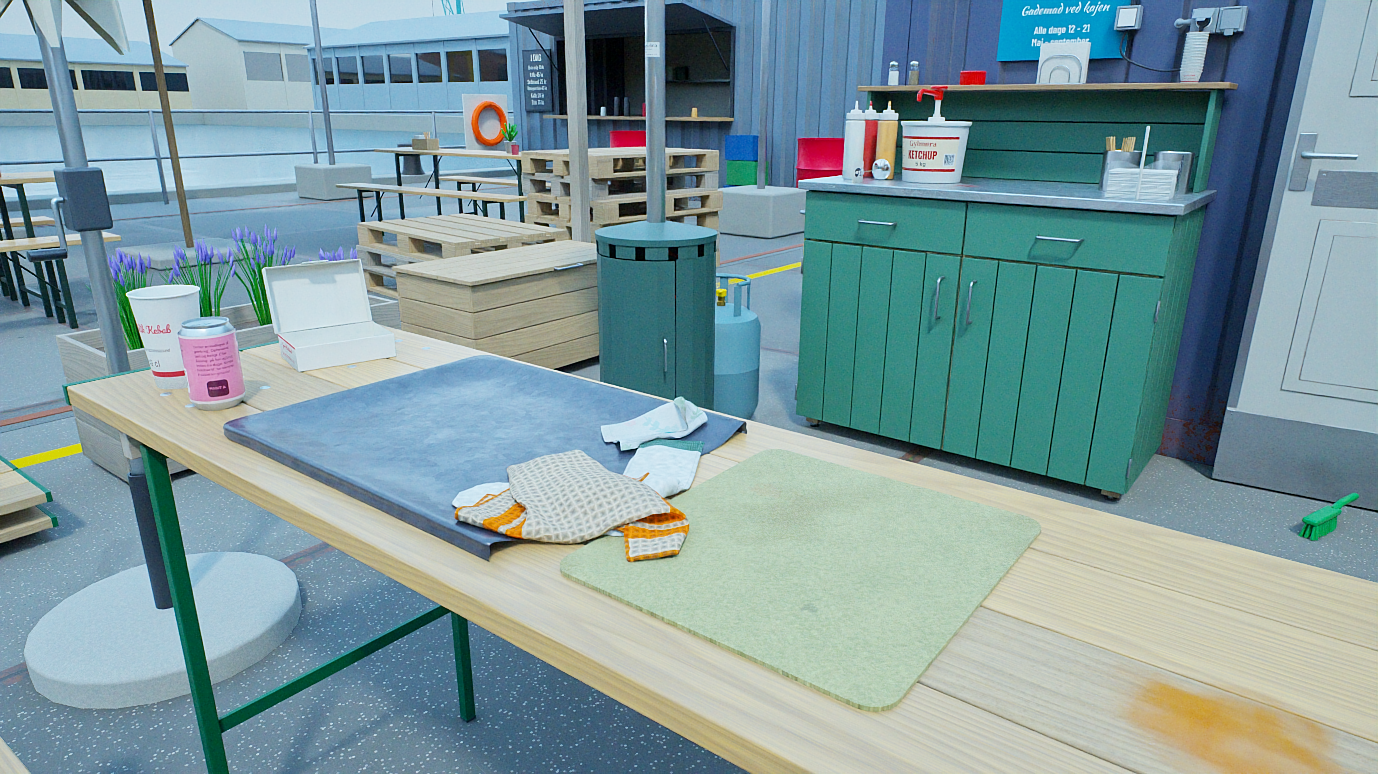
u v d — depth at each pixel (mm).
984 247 2677
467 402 1171
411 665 1872
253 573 2090
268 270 1385
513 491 853
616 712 1731
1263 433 2726
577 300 3853
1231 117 2687
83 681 1716
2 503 2267
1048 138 2983
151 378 1271
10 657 1889
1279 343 2641
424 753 1618
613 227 2748
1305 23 2536
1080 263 2518
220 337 1114
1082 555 784
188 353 1107
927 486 926
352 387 1238
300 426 1070
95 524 2490
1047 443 2707
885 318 2942
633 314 2657
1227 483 2822
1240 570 760
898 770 527
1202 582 741
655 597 704
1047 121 3014
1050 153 2991
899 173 3354
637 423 1064
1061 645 652
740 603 697
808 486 914
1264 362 2675
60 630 1858
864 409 3080
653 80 2584
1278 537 2465
